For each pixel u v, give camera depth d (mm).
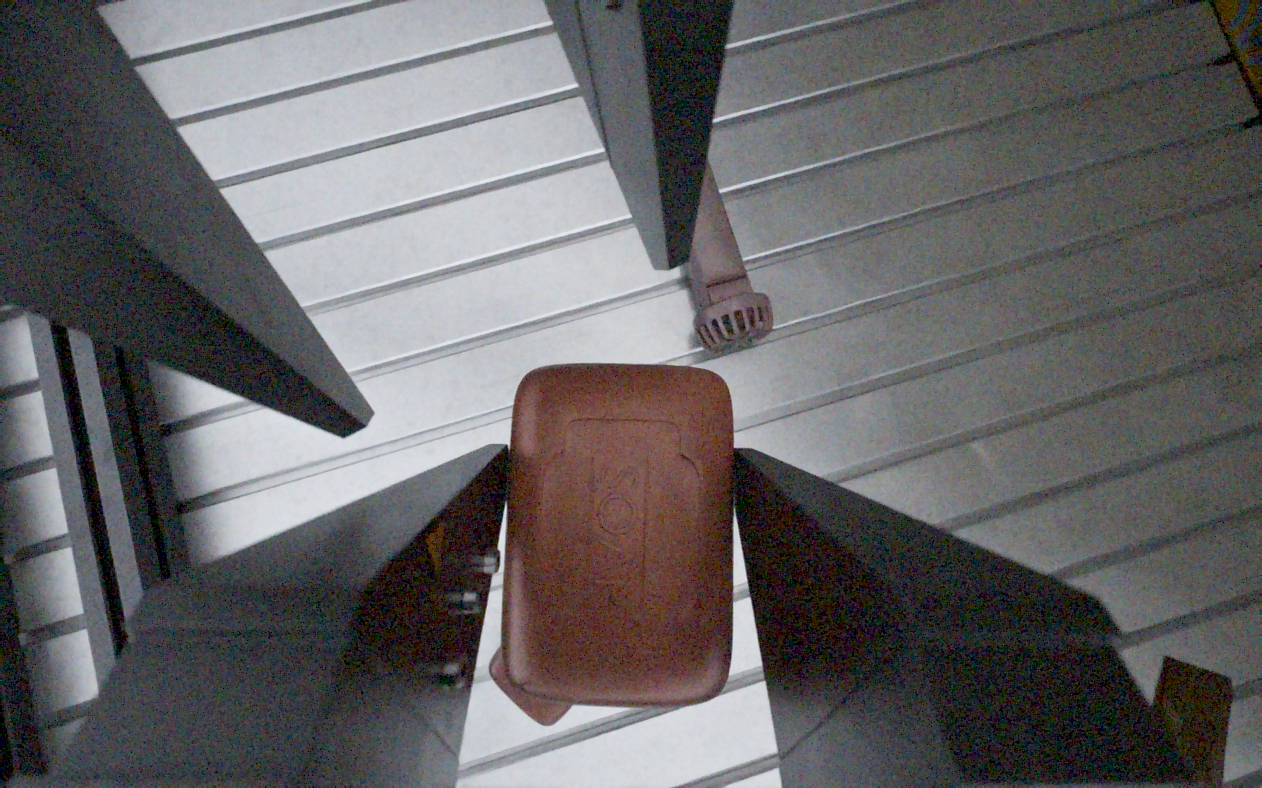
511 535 144
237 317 81
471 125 426
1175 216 447
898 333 417
